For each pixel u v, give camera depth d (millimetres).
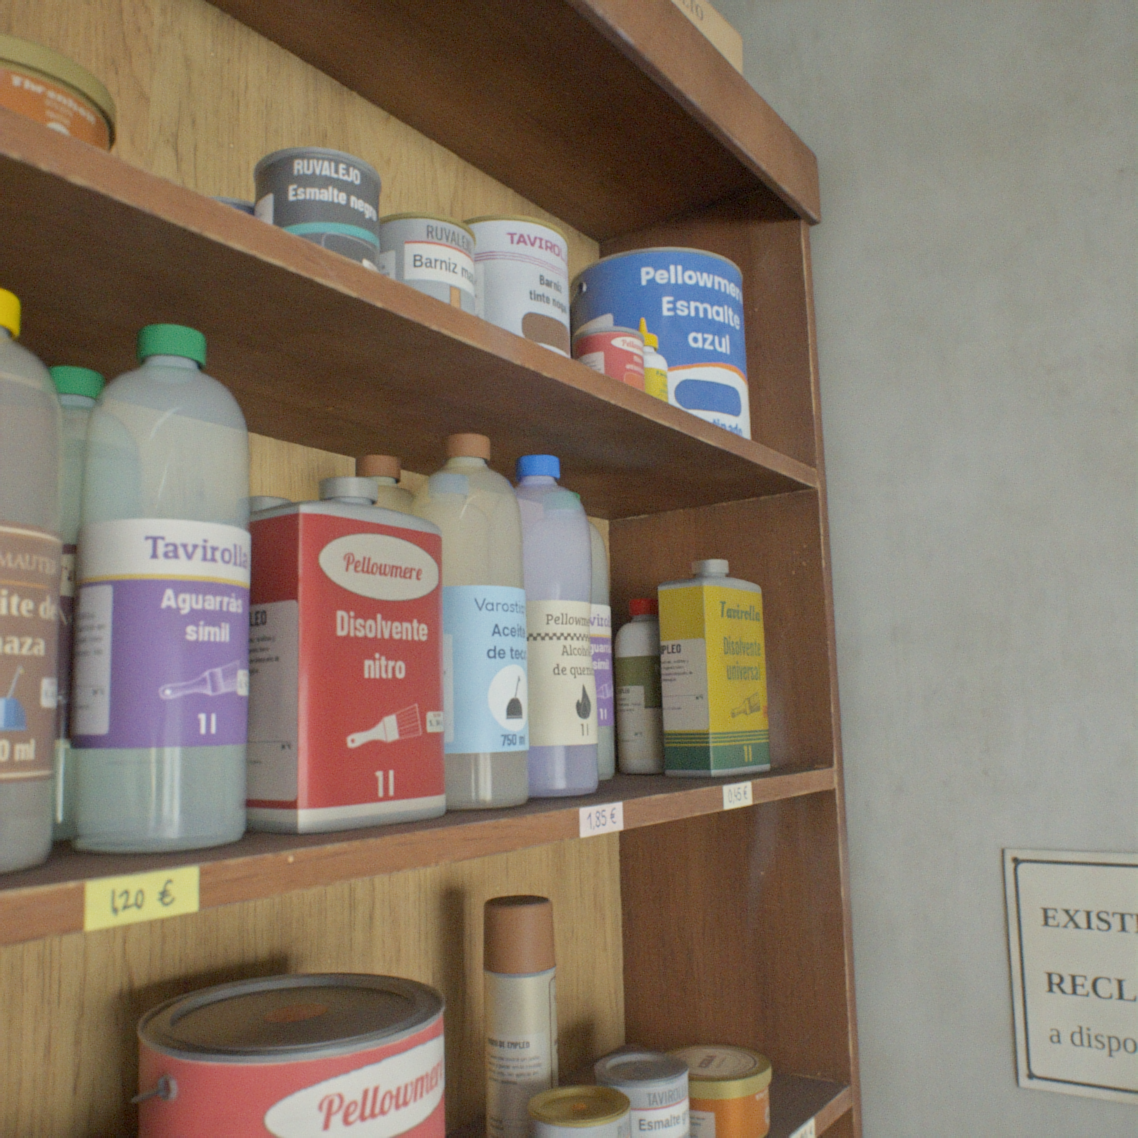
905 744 1004
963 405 1002
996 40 1014
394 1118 547
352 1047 535
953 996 955
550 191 1116
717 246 1148
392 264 655
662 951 1106
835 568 1063
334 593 563
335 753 552
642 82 924
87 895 393
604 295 984
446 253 660
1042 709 935
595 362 819
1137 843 880
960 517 994
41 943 626
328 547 563
